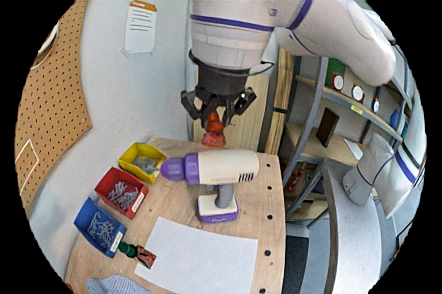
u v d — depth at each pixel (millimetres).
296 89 856
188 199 419
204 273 233
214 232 335
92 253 174
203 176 238
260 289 190
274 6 60
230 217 341
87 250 171
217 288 199
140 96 552
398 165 117
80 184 270
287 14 64
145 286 166
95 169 349
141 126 614
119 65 358
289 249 747
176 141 668
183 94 211
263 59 791
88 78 239
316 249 854
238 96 227
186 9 594
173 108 913
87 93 258
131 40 350
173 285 191
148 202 389
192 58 143
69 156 224
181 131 1126
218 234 330
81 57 169
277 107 823
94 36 171
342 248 213
